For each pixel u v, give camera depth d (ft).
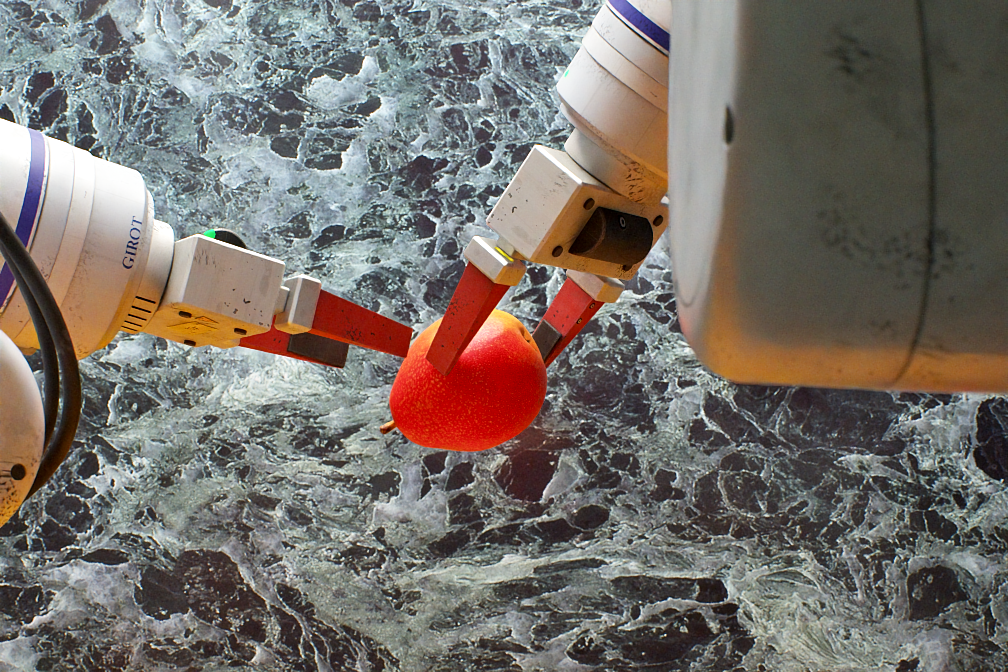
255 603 4.944
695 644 4.880
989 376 1.503
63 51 5.116
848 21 1.327
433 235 5.018
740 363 1.505
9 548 4.989
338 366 3.801
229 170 5.062
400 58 5.070
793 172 1.357
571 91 3.545
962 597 4.859
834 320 1.437
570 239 3.576
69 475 5.001
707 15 1.518
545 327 3.847
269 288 3.445
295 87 5.076
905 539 4.881
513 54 5.057
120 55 5.108
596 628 4.896
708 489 4.917
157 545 4.971
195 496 4.979
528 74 5.049
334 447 4.975
